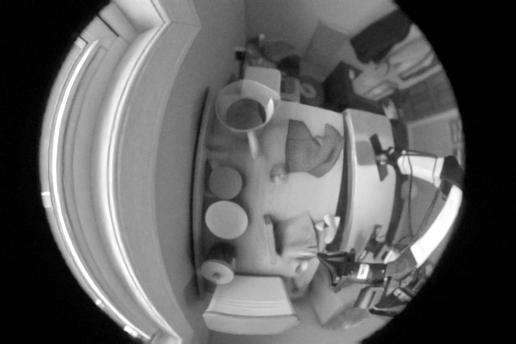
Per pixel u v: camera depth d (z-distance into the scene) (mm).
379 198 401
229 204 397
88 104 73
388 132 412
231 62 604
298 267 382
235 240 406
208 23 236
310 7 415
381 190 402
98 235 88
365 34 388
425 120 792
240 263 402
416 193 933
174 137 259
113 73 99
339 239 1263
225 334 358
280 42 738
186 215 343
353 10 273
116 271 88
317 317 494
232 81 724
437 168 88
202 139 357
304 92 1267
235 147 416
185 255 313
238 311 200
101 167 94
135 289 87
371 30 317
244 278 363
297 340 259
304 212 409
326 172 410
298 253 319
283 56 787
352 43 546
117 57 91
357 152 408
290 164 405
